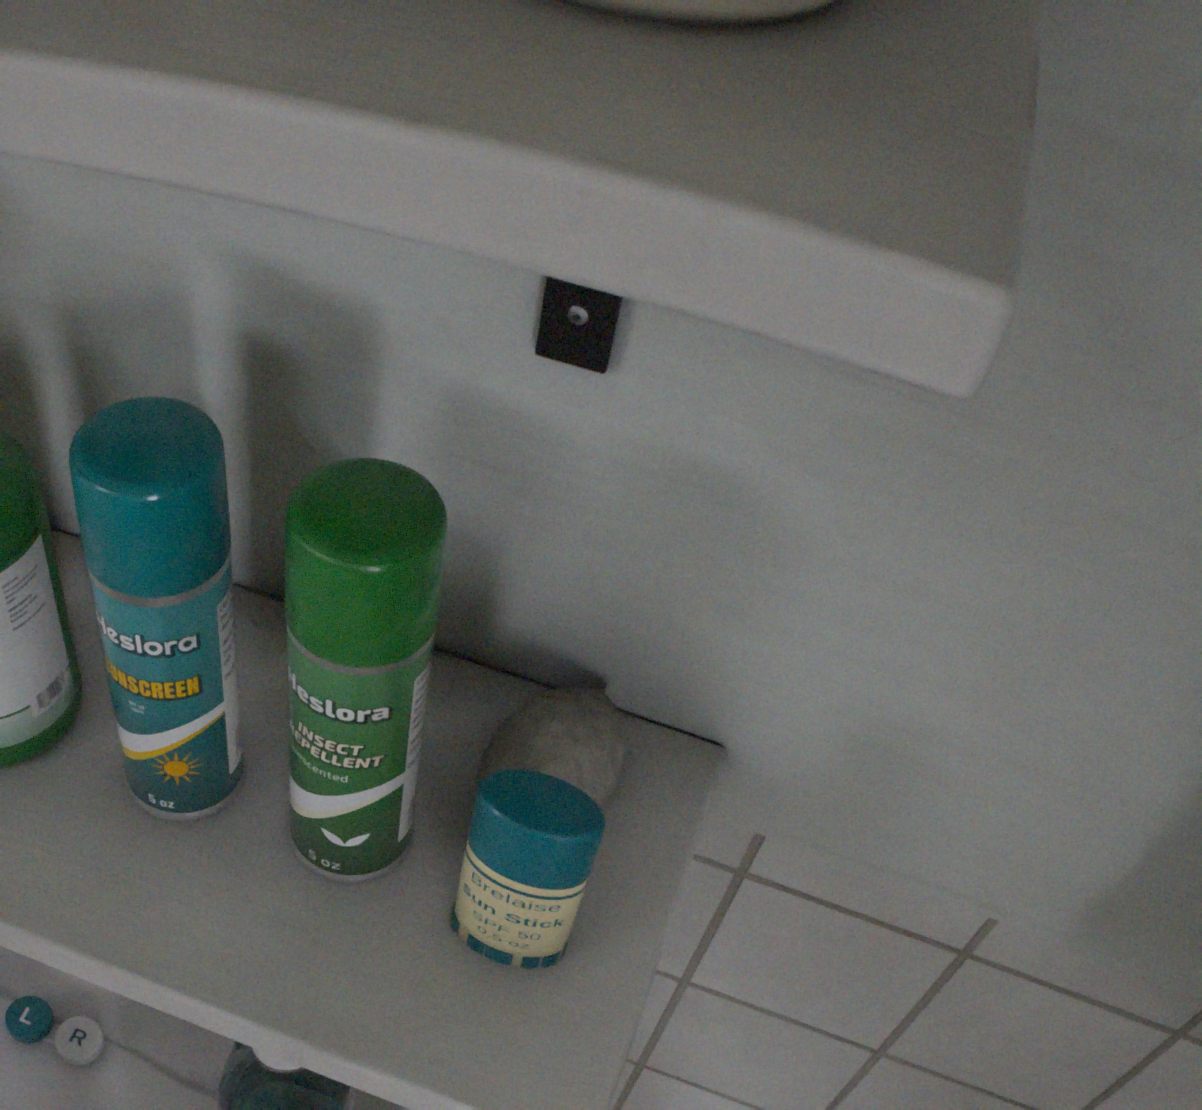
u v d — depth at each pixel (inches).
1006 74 7.94
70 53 7.64
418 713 17.05
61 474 22.31
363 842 18.91
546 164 7.04
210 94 7.44
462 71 7.54
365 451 19.29
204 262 17.55
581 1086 18.18
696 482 17.37
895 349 7.05
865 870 22.30
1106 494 14.84
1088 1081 24.42
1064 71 11.29
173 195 16.81
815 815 21.72
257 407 19.39
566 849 16.40
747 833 22.81
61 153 8.15
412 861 19.99
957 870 21.32
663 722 21.44
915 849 21.35
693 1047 29.44
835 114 7.45
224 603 17.02
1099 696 17.28
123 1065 35.67
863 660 18.64
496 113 7.27
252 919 19.44
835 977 25.14
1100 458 14.51
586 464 17.88
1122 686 16.97
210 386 19.40
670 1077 30.98
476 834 17.13
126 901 19.57
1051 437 14.59
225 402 19.55
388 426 18.73
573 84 7.49
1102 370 13.63
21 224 18.13
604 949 19.27
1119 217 12.19
